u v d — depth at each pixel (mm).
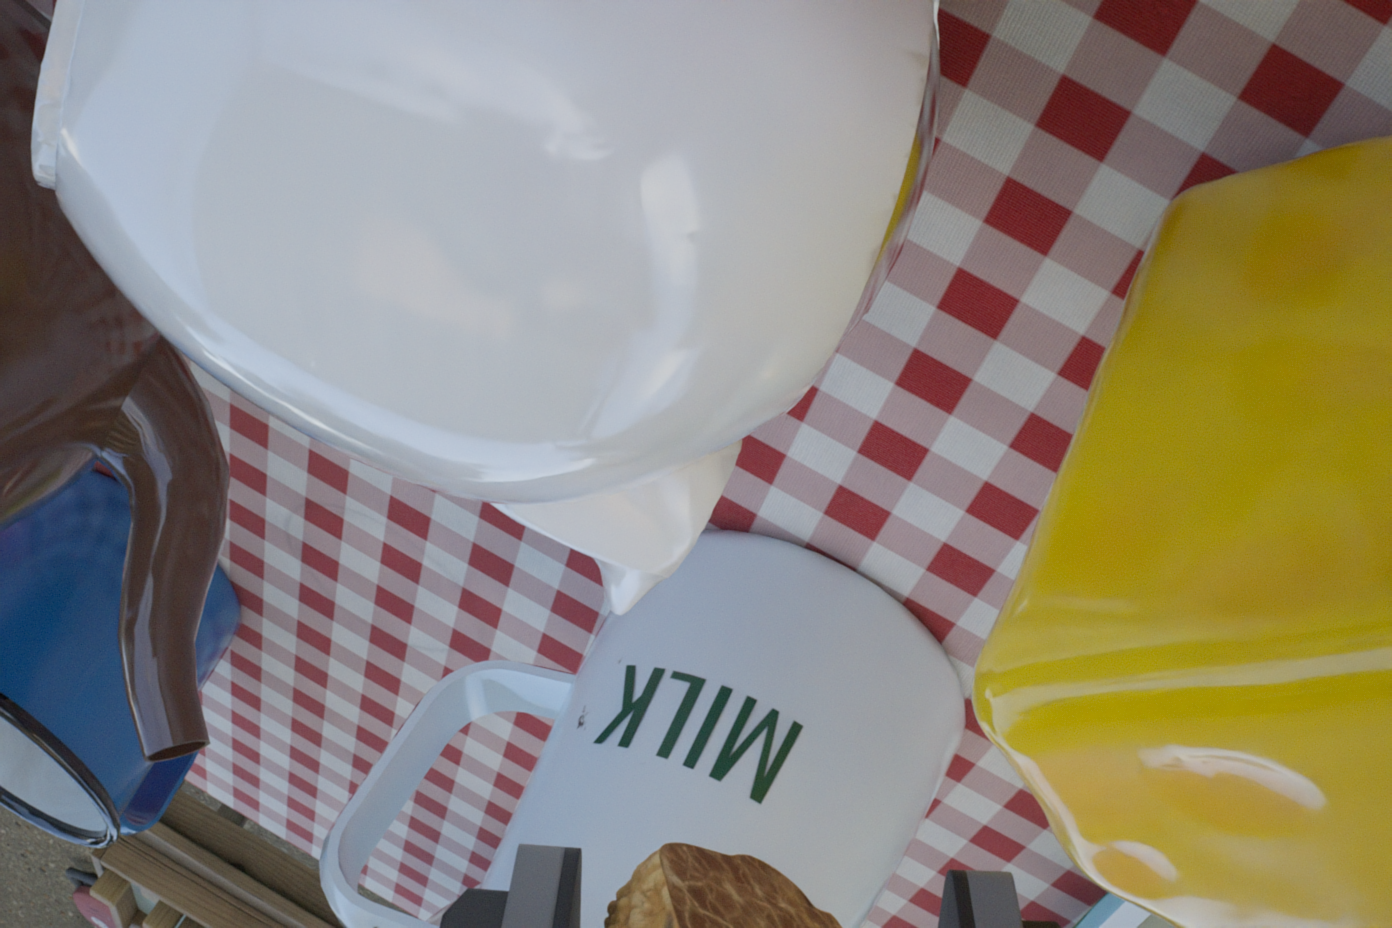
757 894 196
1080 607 218
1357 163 247
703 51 210
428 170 206
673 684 383
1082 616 216
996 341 330
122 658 386
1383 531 194
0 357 351
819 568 397
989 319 327
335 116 205
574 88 206
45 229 353
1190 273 254
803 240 222
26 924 4832
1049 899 476
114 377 383
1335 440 209
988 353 333
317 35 203
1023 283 316
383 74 204
